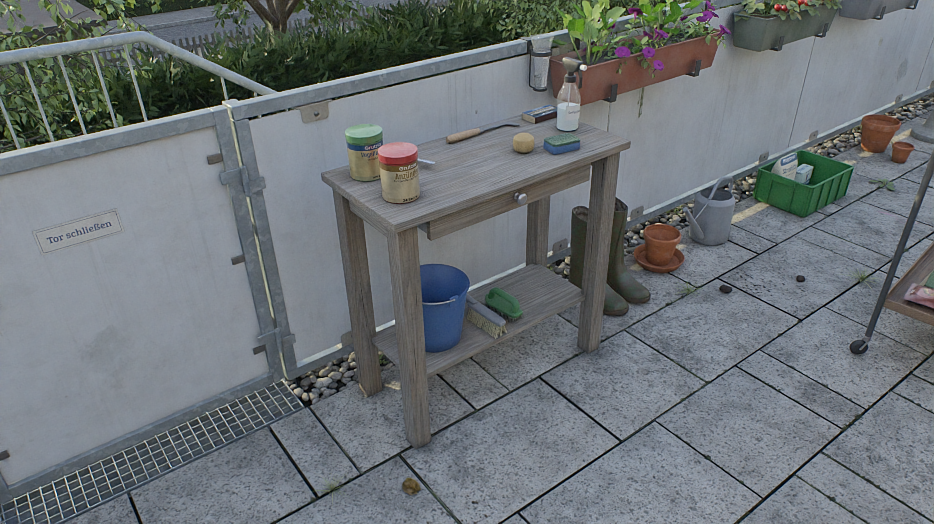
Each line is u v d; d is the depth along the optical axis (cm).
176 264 196.1
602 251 229.0
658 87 293.3
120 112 843.2
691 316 269.5
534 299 239.8
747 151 361.2
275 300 220.2
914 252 306.1
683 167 330.9
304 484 203.2
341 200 194.1
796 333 258.9
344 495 199.3
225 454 213.9
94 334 190.2
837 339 255.3
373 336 223.3
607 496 197.1
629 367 244.5
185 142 183.0
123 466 210.7
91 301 185.8
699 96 314.2
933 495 194.8
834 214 338.0
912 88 457.1
